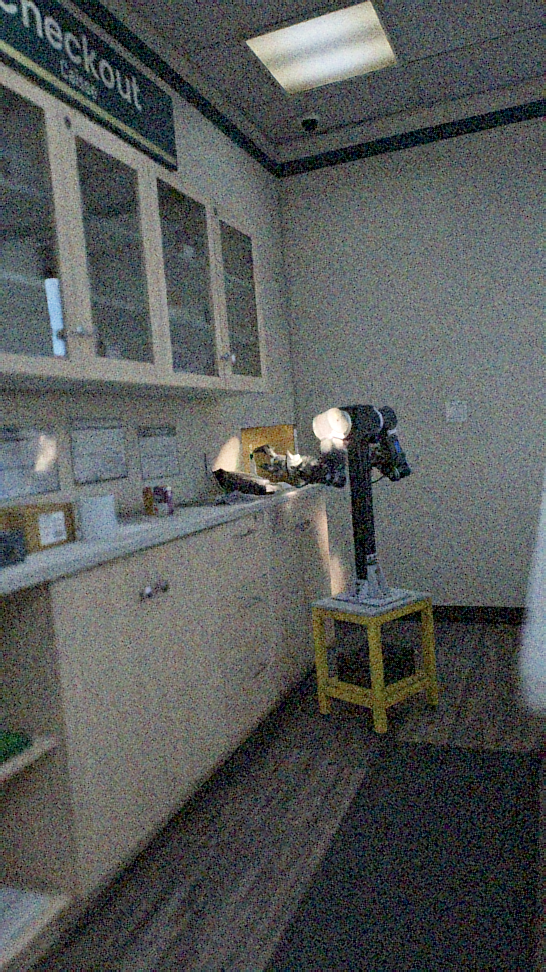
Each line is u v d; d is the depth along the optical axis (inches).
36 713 62.76
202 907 67.11
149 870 73.64
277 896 67.84
